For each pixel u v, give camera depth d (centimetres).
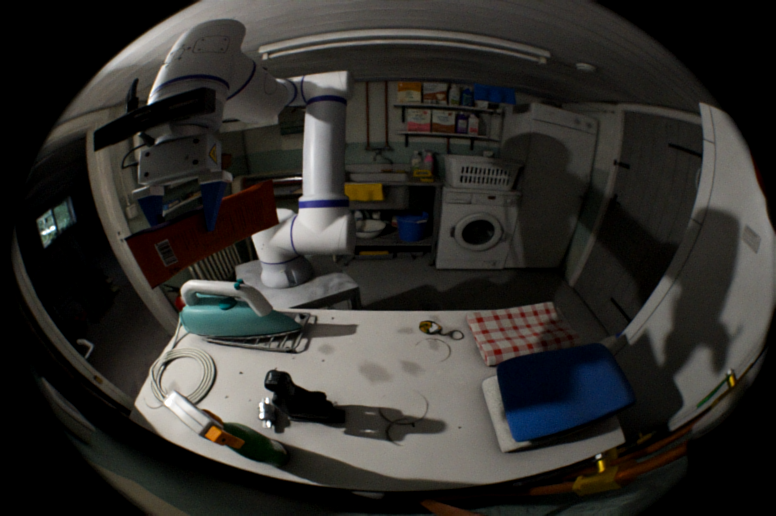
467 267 225.9
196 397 34.3
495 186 181.0
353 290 88.0
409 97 168.3
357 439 32.0
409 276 219.8
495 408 33.7
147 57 21.7
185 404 15.7
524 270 228.1
